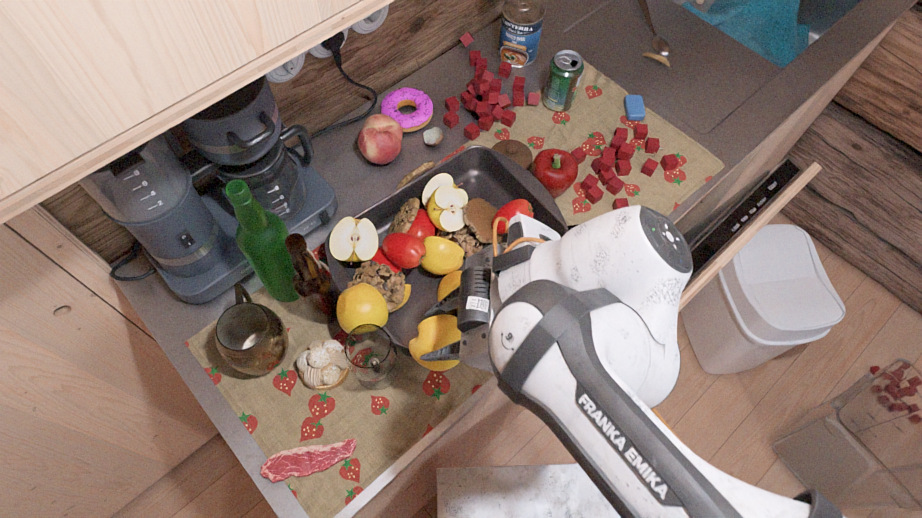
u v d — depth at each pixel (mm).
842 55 1280
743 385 1854
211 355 937
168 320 966
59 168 496
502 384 450
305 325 963
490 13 1299
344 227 956
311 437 877
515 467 991
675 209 1081
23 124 447
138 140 528
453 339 745
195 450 1727
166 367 1321
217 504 1671
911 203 1766
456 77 1237
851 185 1882
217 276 955
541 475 985
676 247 495
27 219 823
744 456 1749
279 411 895
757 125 1181
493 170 1082
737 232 1163
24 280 891
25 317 942
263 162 899
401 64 1209
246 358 831
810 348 1915
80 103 467
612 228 502
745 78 1252
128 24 450
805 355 1904
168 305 979
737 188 1601
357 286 872
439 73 1242
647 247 477
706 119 1192
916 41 1511
